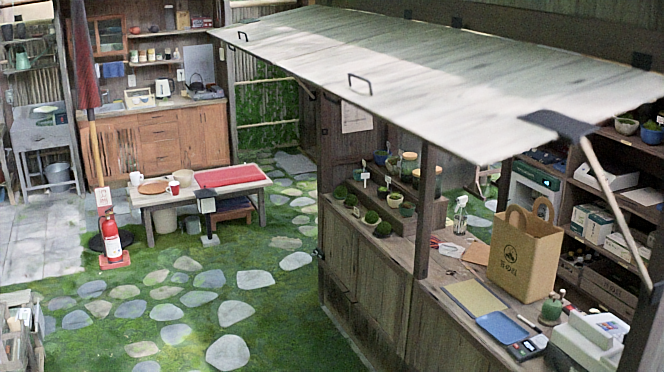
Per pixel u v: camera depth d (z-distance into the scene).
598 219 3.325
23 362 2.434
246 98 6.550
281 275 4.152
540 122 1.057
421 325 2.509
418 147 5.297
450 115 1.180
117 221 5.023
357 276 3.092
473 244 2.799
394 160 3.211
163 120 5.646
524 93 1.227
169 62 5.739
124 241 4.571
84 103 4.091
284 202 5.386
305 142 6.784
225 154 6.059
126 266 4.268
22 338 2.549
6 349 2.481
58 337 3.406
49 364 3.159
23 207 5.323
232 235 4.755
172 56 5.941
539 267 2.252
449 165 5.526
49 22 5.360
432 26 2.007
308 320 3.627
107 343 3.373
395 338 2.738
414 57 1.654
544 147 4.035
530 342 2.017
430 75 1.463
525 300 2.295
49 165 5.725
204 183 4.670
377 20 2.283
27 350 2.560
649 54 1.238
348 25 2.286
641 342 1.388
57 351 3.278
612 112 1.053
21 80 5.463
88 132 5.379
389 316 2.796
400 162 3.179
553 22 1.517
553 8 1.527
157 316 3.657
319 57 1.853
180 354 3.296
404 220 2.892
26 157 5.718
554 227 2.293
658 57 1.218
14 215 5.149
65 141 5.342
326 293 3.675
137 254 4.434
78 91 4.052
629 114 3.263
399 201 2.990
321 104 3.243
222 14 5.532
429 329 2.447
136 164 5.699
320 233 3.504
